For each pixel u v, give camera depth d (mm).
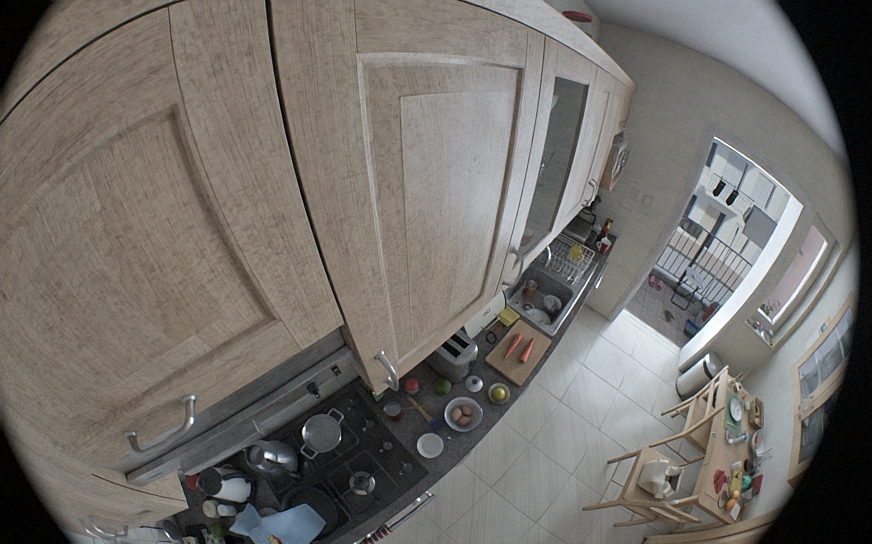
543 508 1116
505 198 493
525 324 1297
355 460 831
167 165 125
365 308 361
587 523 931
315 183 218
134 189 109
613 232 1919
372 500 707
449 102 272
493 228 536
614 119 982
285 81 152
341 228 264
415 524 1131
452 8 195
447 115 281
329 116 193
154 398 171
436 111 267
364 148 233
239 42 112
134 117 87
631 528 754
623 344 2041
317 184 220
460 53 239
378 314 391
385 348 462
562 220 964
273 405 367
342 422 920
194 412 200
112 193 97
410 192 308
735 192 1246
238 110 141
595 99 630
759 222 1052
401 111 238
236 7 93
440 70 244
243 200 179
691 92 862
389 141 253
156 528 266
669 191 1361
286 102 162
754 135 559
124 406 143
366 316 372
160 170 121
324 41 151
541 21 277
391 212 310
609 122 925
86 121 57
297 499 649
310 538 512
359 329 377
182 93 105
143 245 130
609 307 2241
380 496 721
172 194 136
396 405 1022
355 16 151
